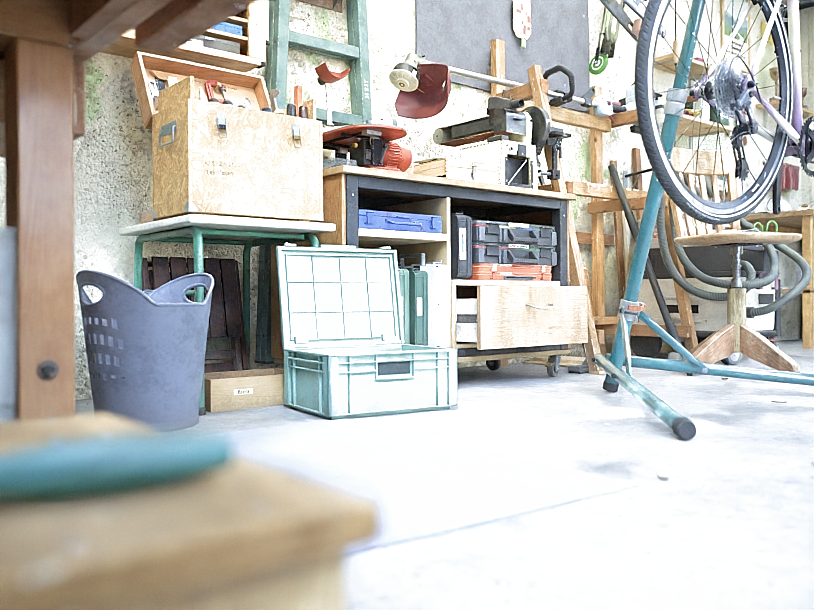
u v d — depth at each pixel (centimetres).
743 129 193.2
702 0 233.7
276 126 227.3
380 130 254.2
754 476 136.1
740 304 317.2
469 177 284.3
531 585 85.1
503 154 297.9
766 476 136.0
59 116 117.9
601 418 202.1
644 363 258.0
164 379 182.7
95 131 249.7
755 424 191.3
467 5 353.6
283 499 36.1
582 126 384.1
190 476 38.3
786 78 216.2
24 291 114.8
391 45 326.8
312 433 179.6
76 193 245.7
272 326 274.2
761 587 84.2
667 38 459.8
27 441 51.3
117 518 33.1
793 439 171.0
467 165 283.8
